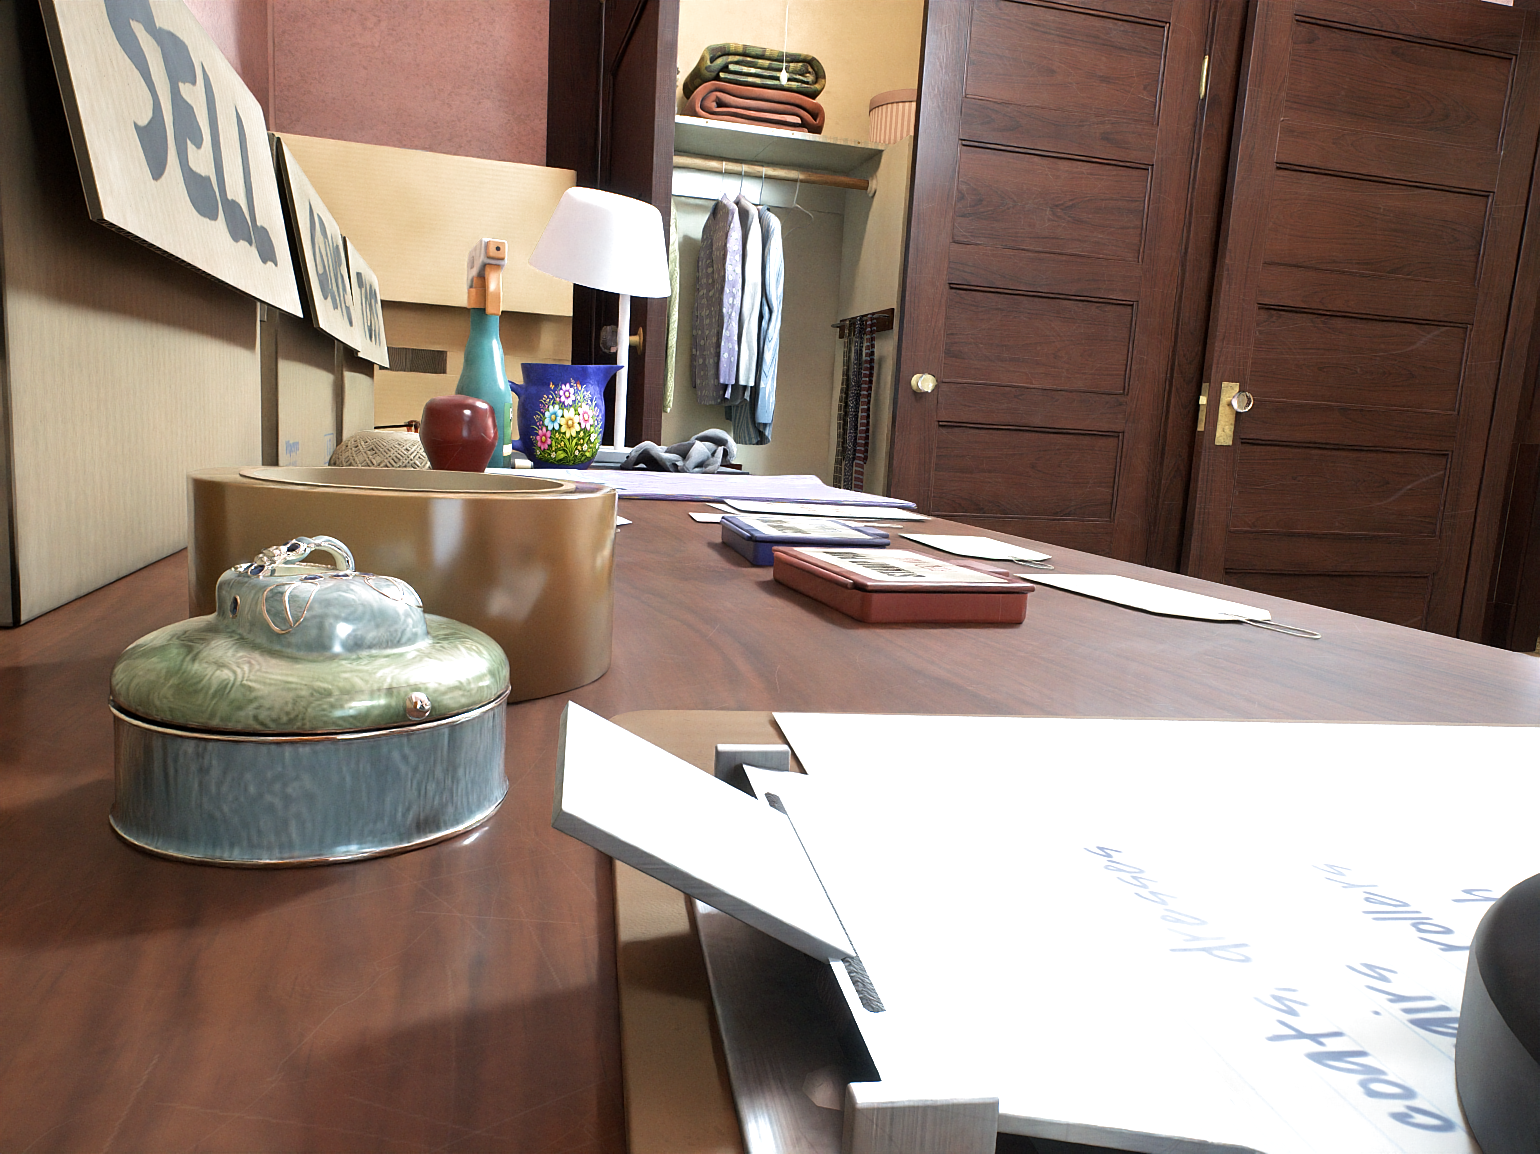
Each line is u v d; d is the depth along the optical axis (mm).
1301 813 196
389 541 234
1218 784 209
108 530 366
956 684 299
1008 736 233
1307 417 2993
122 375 379
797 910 114
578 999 127
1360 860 175
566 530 258
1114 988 121
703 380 3600
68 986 124
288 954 134
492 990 128
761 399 3342
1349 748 241
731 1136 99
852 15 3765
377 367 1840
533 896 153
